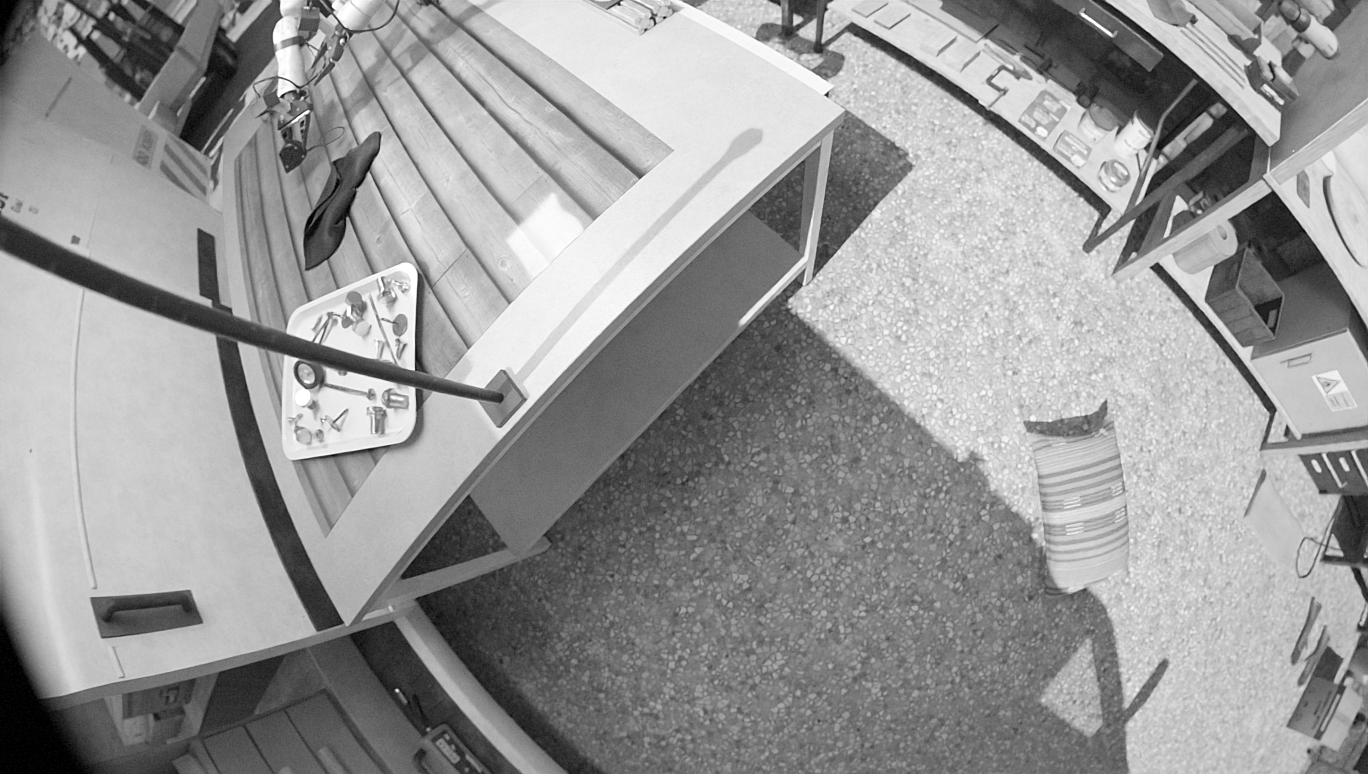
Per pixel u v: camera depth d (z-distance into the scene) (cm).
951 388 131.6
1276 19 64.3
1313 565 98.4
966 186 150.0
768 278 118.4
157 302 11.6
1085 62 137.3
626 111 67.8
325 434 54.3
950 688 106.4
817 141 67.4
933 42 135.2
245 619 35.9
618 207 62.8
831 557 119.9
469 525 123.8
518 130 68.1
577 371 62.1
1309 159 54.2
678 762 101.9
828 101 66.8
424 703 72.7
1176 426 123.6
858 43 170.6
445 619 114.5
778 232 146.9
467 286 60.5
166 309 12.3
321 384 56.7
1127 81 128.2
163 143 79.7
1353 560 80.0
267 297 62.8
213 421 54.2
